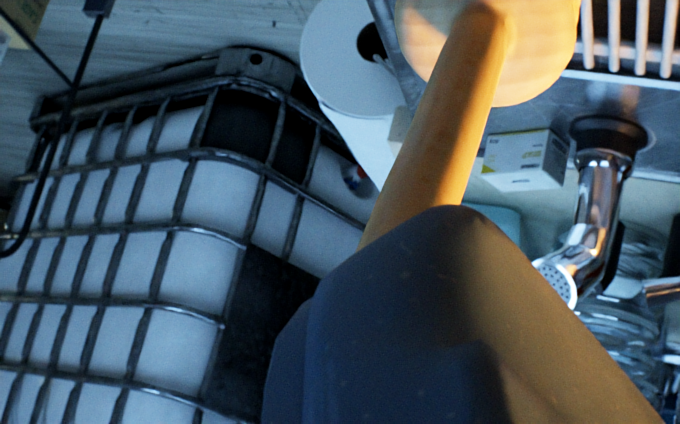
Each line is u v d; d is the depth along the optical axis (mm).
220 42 2823
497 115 706
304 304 58
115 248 2818
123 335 2671
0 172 4595
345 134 1033
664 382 1169
